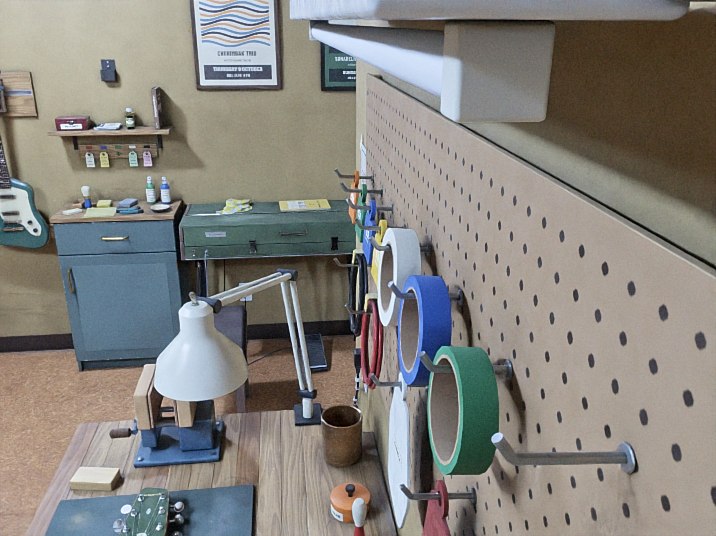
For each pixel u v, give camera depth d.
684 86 0.278
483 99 0.197
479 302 0.511
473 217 0.518
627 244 0.287
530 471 0.415
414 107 0.727
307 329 4.016
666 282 0.259
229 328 2.973
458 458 0.415
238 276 3.841
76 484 1.382
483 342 0.504
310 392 1.600
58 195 3.544
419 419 0.768
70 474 1.434
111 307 3.484
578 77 0.375
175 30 3.324
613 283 0.301
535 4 0.170
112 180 3.552
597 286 0.316
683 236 0.282
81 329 3.509
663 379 0.263
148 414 1.417
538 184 0.384
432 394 0.486
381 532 1.101
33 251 3.636
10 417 3.198
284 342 3.958
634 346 0.284
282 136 3.582
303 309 3.969
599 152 0.354
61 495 1.371
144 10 3.273
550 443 0.381
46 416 3.207
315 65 3.470
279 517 1.314
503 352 0.458
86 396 3.379
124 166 3.533
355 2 0.187
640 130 0.313
